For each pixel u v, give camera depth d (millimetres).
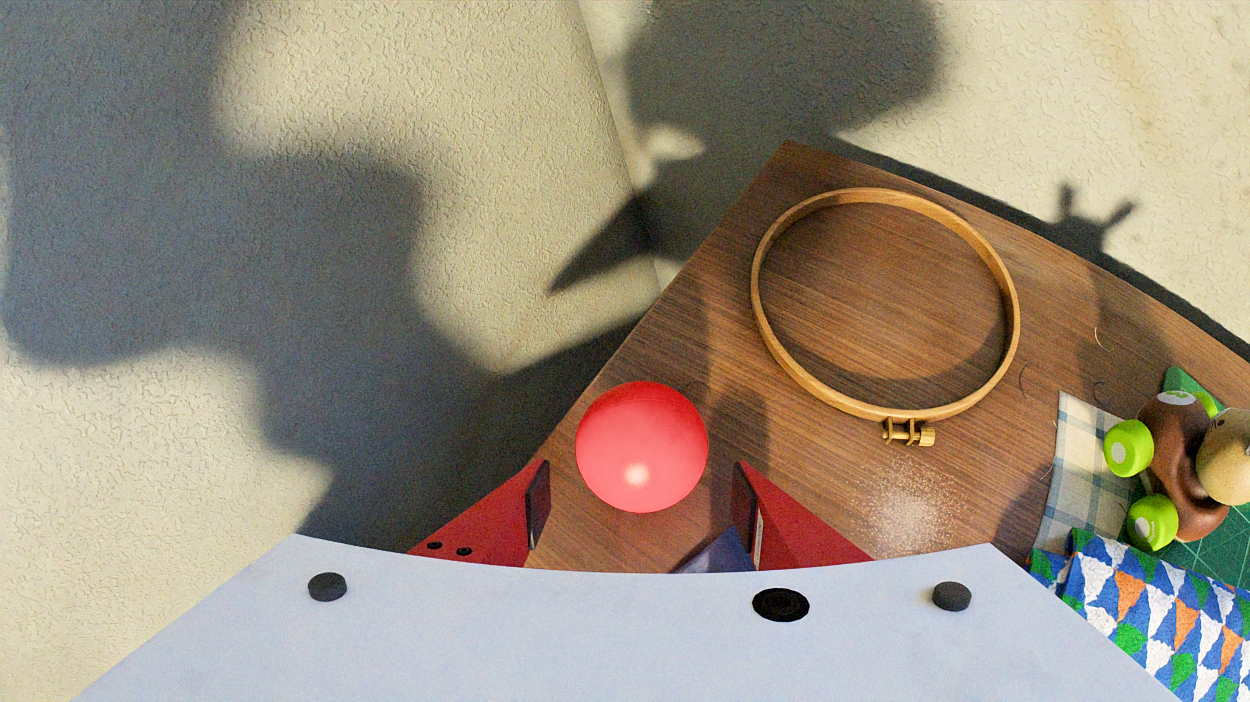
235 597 50
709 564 218
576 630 56
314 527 455
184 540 317
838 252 299
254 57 237
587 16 449
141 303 238
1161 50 142
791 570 69
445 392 552
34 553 178
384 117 346
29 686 149
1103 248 274
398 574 65
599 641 54
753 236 321
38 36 102
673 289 312
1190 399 144
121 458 250
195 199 248
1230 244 171
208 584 349
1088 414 201
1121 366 207
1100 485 180
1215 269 193
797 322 279
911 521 206
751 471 163
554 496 257
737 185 537
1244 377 163
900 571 65
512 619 57
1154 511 139
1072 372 216
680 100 481
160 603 300
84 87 146
